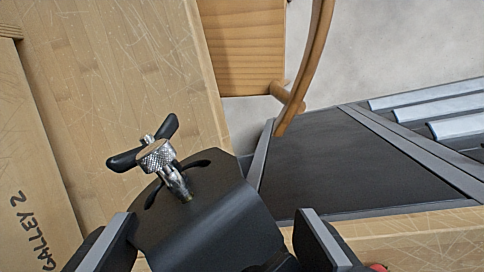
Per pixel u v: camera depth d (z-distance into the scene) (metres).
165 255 0.074
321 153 0.551
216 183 0.093
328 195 0.373
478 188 0.305
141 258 0.308
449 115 0.599
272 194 0.418
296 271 0.097
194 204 0.087
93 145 0.269
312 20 0.385
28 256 0.233
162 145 0.082
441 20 0.976
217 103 0.252
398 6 0.983
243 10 0.657
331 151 0.549
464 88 0.776
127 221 0.093
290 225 0.322
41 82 0.256
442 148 0.434
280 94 0.462
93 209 0.295
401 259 0.254
